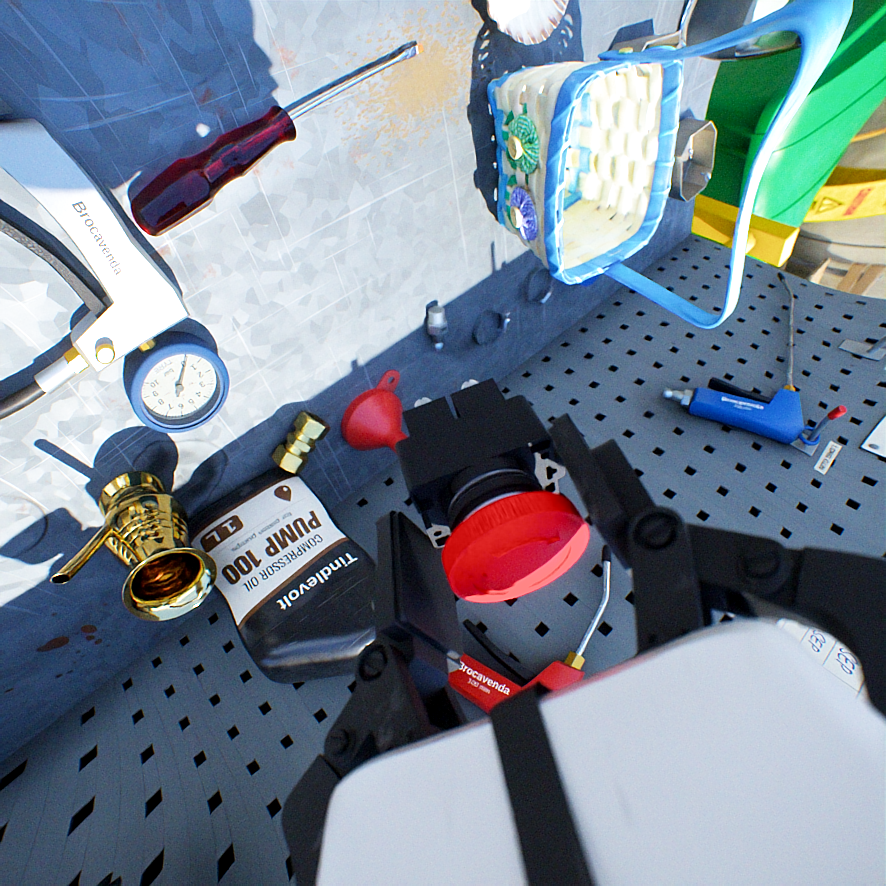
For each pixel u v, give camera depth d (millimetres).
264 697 418
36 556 339
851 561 80
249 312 367
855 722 60
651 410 559
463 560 123
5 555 325
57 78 234
